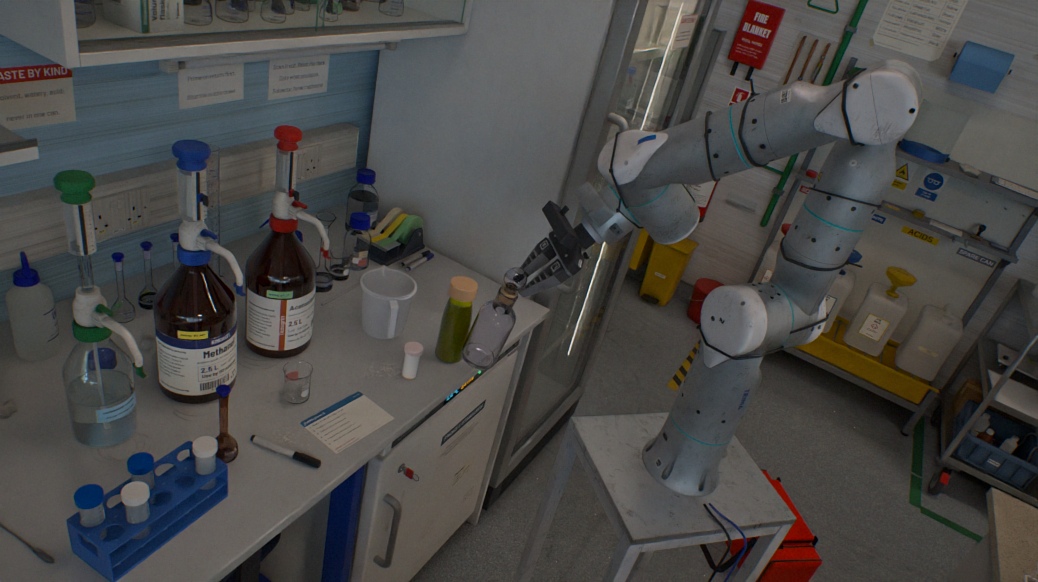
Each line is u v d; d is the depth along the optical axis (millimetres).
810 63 3235
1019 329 3207
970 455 2899
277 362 1403
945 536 2781
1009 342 3248
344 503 1454
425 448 1609
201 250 1141
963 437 2839
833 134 954
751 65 3343
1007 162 2982
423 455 1618
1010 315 3205
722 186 3671
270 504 1109
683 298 4019
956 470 2916
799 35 3215
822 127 955
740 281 3813
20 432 1111
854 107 919
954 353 3390
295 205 1274
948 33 2932
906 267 3345
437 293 1766
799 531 2322
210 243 1118
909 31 3001
